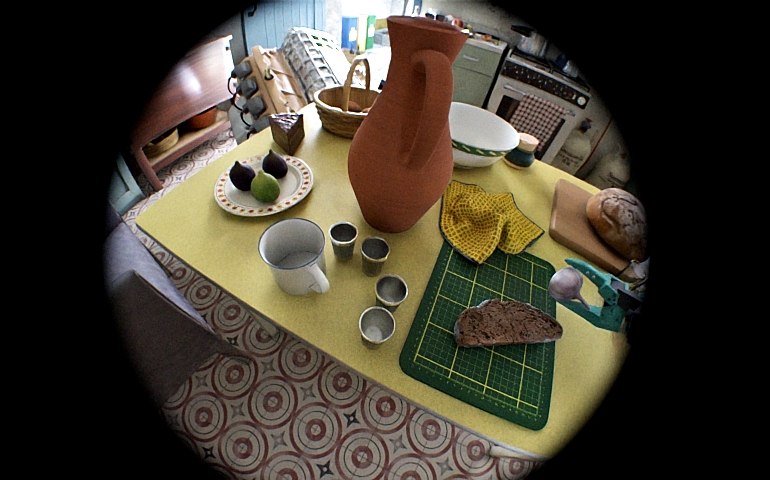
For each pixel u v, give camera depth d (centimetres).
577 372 31.6
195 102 141.9
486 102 199.5
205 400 83.6
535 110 134.5
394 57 24.7
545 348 33.3
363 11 394.8
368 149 31.1
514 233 44.8
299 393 90.4
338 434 83.4
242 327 102.9
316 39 113.7
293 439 80.6
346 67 109.8
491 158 51.1
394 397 93.2
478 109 61.6
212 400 84.1
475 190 52.2
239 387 88.6
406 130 28.2
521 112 139.1
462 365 31.0
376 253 37.9
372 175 32.0
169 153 146.2
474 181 56.5
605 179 166.1
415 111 27.1
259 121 95.8
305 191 45.7
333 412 87.8
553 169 65.7
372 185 32.8
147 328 43.8
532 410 28.0
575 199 54.2
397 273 39.0
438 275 39.2
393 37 22.8
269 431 81.0
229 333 100.6
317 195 48.0
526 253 44.1
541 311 35.5
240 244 39.2
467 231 43.9
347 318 33.7
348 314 34.1
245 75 102.9
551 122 134.2
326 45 113.8
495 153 49.3
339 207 46.6
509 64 128.2
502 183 57.5
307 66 104.7
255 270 36.6
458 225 44.0
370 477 75.7
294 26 183.4
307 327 32.4
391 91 27.1
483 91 151.0
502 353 32.4
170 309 48.0
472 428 26.8
